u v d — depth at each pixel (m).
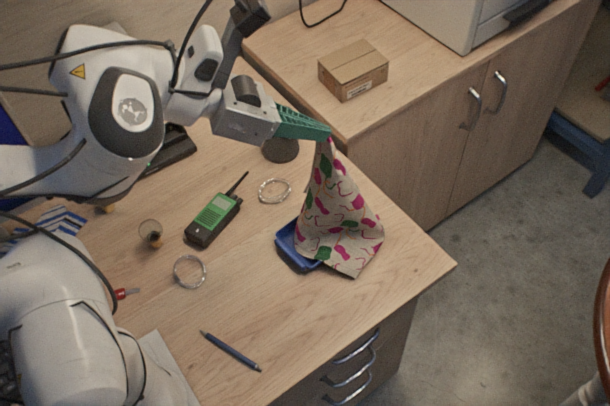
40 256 0.634
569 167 2.115
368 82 1.245
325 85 1.272
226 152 1.236
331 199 0.957
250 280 1.054
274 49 1.361
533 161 2.138
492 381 1.672
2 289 0.583
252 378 0.948
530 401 1.635
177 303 1.033
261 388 0.938
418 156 1.471
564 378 1.668
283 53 1.352
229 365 0.962
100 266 1.083
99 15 1.137
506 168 1.970
